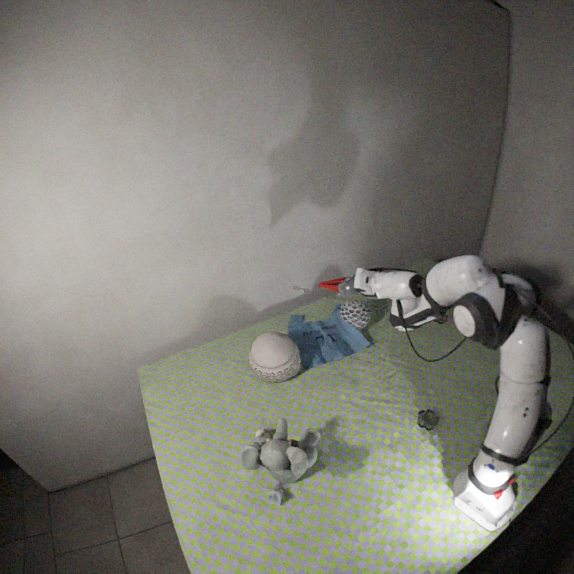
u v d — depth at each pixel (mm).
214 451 1058
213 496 924
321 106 1324
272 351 1239
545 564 1080
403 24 1275
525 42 1501
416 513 827
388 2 1188
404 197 1814
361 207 1702
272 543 798
